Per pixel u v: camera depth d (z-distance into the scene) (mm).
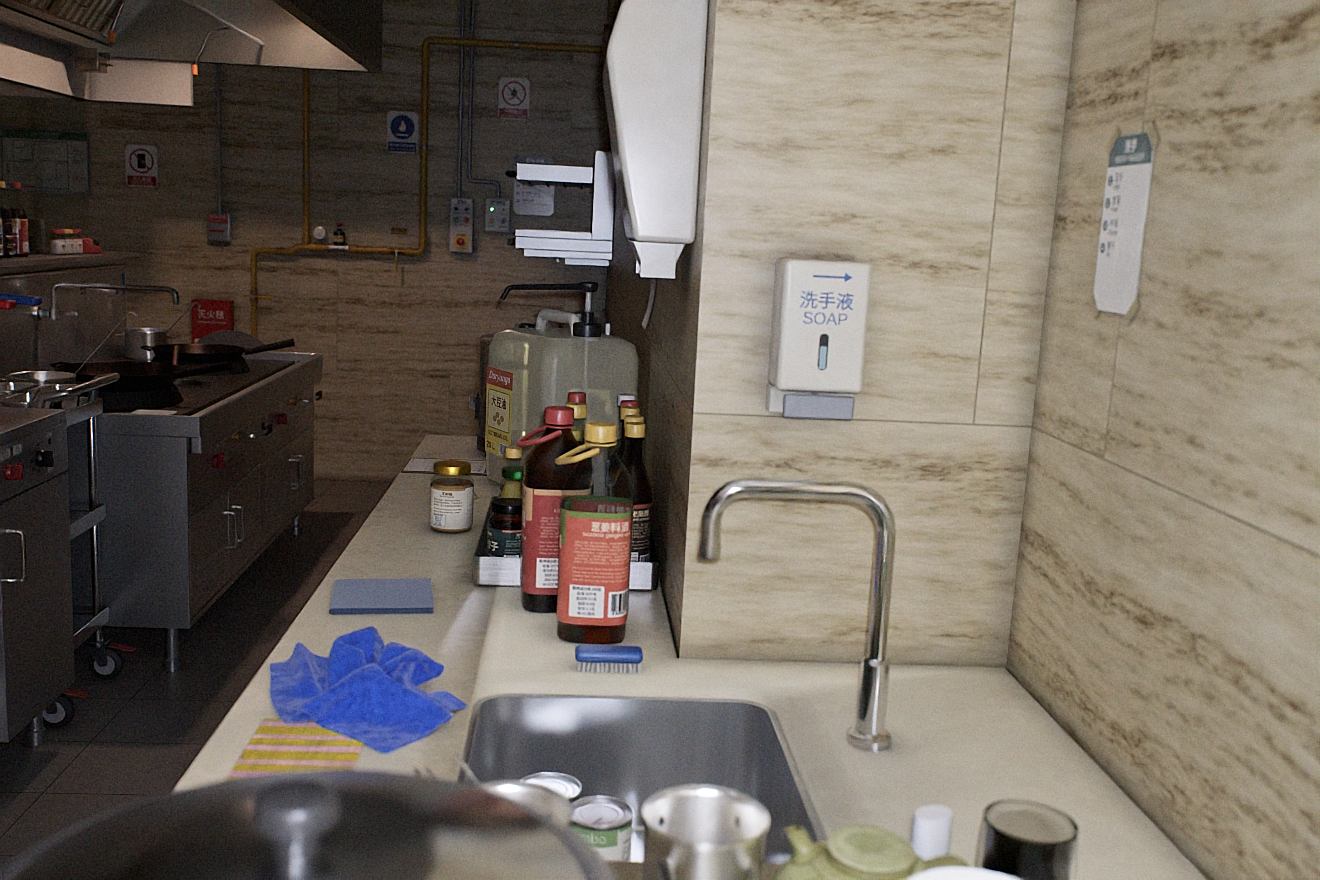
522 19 6251
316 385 6526
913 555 1670
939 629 1691
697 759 1578
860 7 1537
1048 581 1568
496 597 1899
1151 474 1303
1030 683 1615
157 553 3706
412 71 6267
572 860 651
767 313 1600
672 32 1621
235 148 6287
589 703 1557
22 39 4491
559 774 1491
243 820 626
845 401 1535
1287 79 1079
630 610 1868
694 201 1664
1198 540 1201
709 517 1356
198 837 608
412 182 6365
